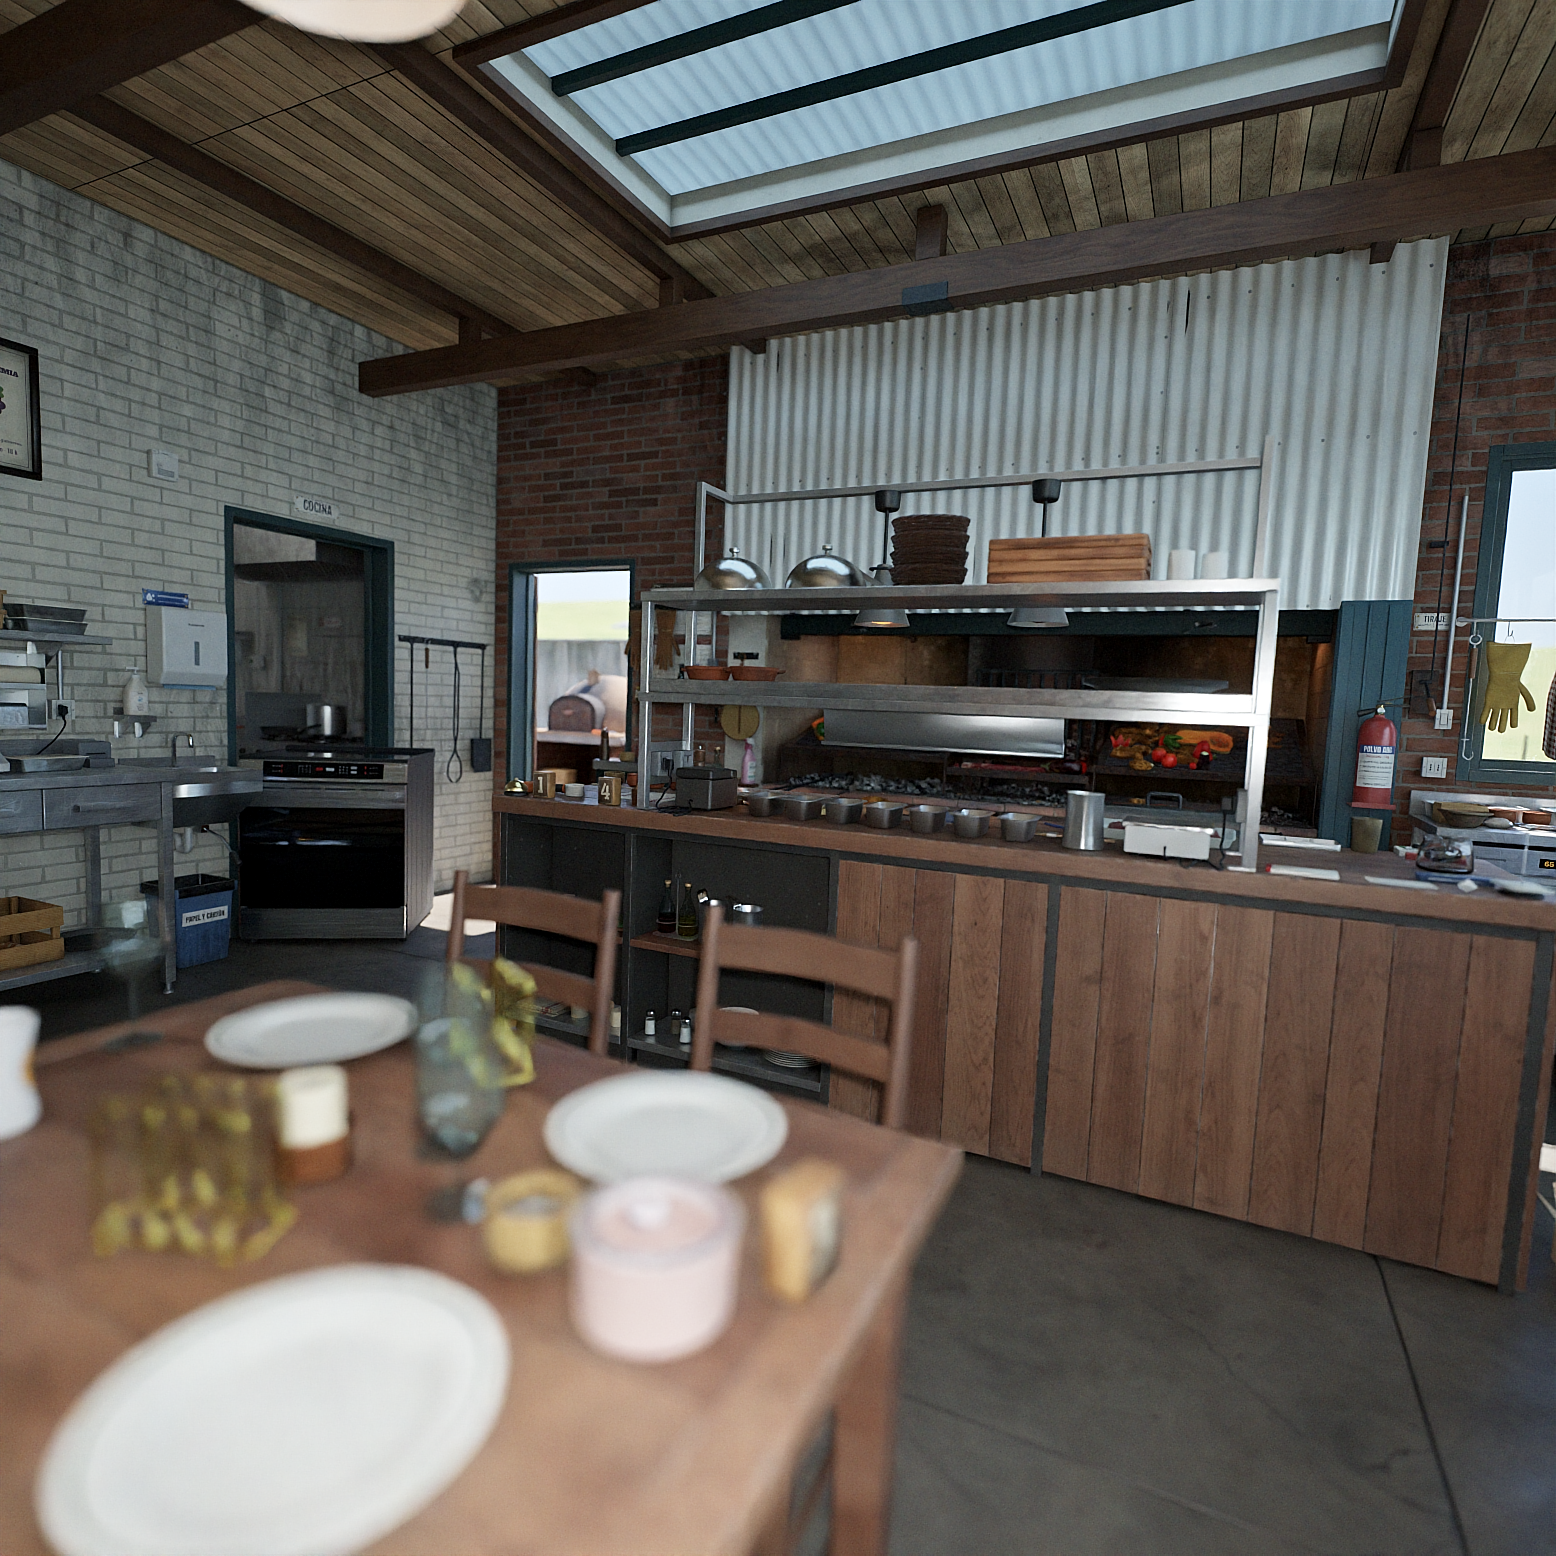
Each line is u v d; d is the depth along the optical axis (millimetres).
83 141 3288
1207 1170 2276
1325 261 3742
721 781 2978
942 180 3271
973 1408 1639
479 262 4099
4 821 3092
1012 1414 1628
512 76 2904
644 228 3745
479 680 5827
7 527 3515
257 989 1512
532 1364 691
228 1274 782
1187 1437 1591
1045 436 4275
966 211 3523
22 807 3136
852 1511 1042
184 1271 784
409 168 3378
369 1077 1188
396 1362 678
